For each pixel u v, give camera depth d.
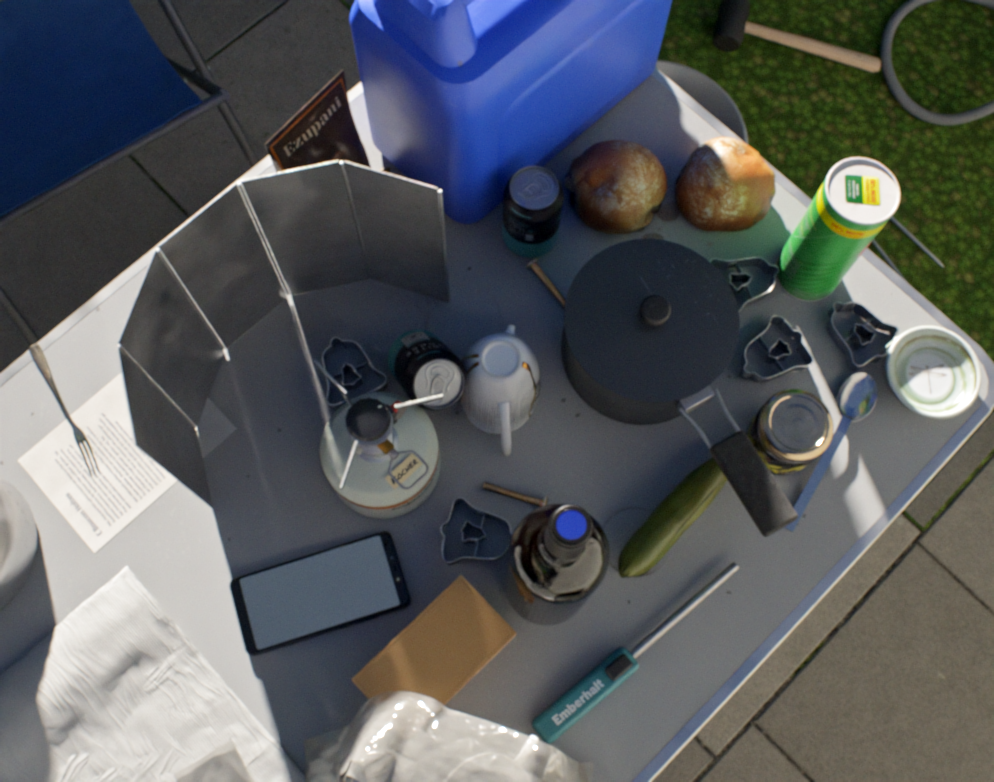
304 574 0.991
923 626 1.664
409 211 0.913
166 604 0.989
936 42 2.006
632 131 1.149
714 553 1.008
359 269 1.065
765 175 1.076
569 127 1.084
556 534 0.700
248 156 1.750
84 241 1.862
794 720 1.619
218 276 0.947
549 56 0.926
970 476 1.740
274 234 0.955
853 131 1.942
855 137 1.938
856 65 1.968
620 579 0.999
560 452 1.037
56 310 1.821
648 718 0.961
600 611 0.990
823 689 1.634
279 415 1.047
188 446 0.981
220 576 0.998
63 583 0.994
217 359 1.052
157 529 1.011
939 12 2.028
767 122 1.946
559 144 1.099
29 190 1.396
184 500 1.020
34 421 1.043
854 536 1.013
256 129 1.934
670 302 0.981
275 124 1.938
